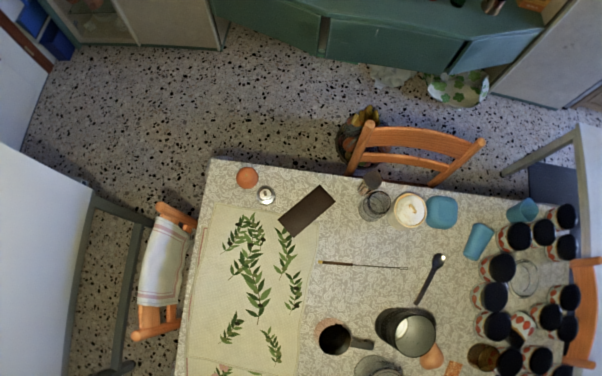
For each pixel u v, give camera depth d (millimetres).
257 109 1921
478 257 922
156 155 1832
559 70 1597
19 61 1662
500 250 973
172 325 1008
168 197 1771
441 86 1913
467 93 1912
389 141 1076
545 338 894
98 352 1528
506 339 876
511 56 1571
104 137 1854
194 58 2007
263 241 955
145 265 880
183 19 1736
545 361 796
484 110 1971
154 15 1712
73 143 1839
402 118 1933
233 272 932
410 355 721
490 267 883
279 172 1020
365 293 934
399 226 939
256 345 879
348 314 917
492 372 868
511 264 877
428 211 978
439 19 1308
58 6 1632
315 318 912
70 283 952
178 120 1892
